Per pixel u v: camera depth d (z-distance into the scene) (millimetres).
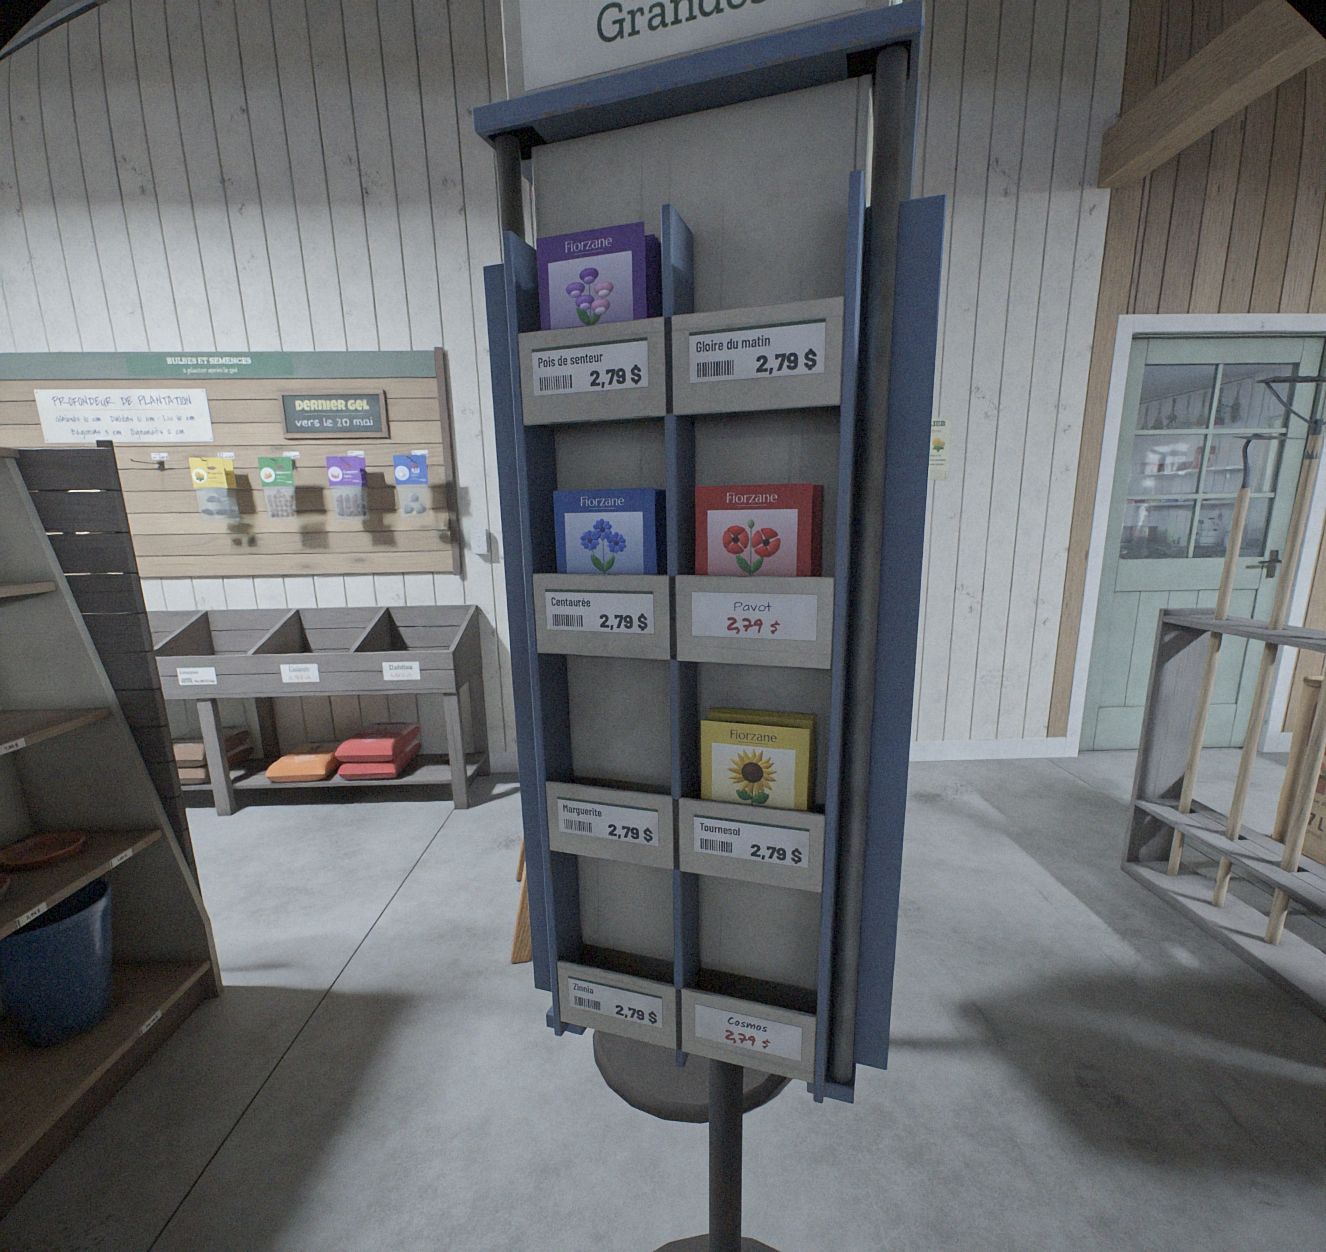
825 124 426
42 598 1504
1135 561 3218
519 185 484
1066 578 3167
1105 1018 1625
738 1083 753
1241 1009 1650
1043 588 3175
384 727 3068
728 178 451
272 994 1756
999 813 2748
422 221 2738
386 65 2613
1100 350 2939
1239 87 2116
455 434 2930
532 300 488
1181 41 2680
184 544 2978
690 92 429
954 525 3093
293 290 2780
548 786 548
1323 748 1691
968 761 3335
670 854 525
